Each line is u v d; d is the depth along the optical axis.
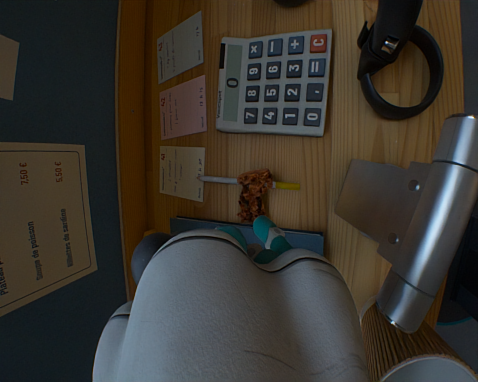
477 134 0.066
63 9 0.220
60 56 0.230
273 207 0.267
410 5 0.098
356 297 0.224
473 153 0.068
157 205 0.382
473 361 0.630
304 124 0.219
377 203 0.139
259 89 0.242
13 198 0.189
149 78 0.363
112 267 0.337
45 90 0.217
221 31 0.279
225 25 0.275
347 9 0.198
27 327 0.198
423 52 0.165
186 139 0.330
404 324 0.088
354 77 0.204
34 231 0.214
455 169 0.075
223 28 0.277
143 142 0.380
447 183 0.078
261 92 0.242
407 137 0.185
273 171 0.262
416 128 0.179
